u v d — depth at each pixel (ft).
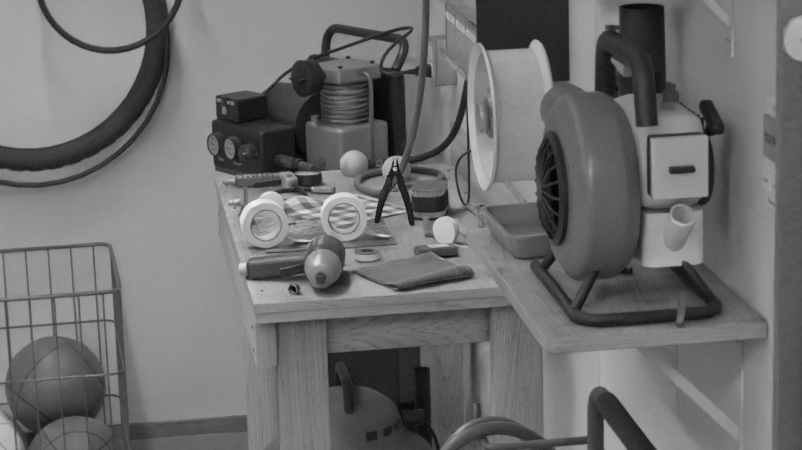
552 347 8.921
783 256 7.800
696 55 9.864
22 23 17.474
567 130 9.103
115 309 17.625
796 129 7.700
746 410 9.438
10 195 17.771
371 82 16.454
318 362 12.962
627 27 9.992
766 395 9.137
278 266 13.075
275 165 16.688
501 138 11.112
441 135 17.157
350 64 16.633
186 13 17.648
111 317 18.119
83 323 18.100
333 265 12.793
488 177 11.518
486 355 15.781
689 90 10.017
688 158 8.983
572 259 9.184
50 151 17.494
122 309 18.117
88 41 17.579
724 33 9.408
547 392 13.682
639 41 9.979
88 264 17.994
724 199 9.572
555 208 9.686
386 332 13.114
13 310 17.989
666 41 10.358
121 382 17.366
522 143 11.140
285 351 12.917
